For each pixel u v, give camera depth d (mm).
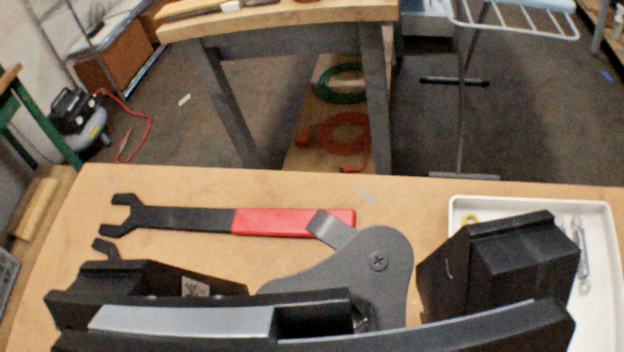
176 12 700
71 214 476
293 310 63
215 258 384
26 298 391
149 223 423
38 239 1382
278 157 1648
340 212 378
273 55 847
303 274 170
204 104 2026
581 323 248
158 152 1855
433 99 1690
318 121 1448
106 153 1972
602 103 1458
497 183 369
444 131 1553
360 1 603
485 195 364
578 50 1756
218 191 442
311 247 371
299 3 641
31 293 396
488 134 1493
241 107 1930
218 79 864
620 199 311
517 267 64
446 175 1384
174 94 2175
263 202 418
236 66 2209
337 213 378
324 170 1289
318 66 1685
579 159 1299
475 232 77
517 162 1371
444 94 1698
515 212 338
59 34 1864
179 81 2262
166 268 98
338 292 64
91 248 426
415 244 349
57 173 1658
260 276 361
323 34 703
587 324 245
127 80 2158
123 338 56
